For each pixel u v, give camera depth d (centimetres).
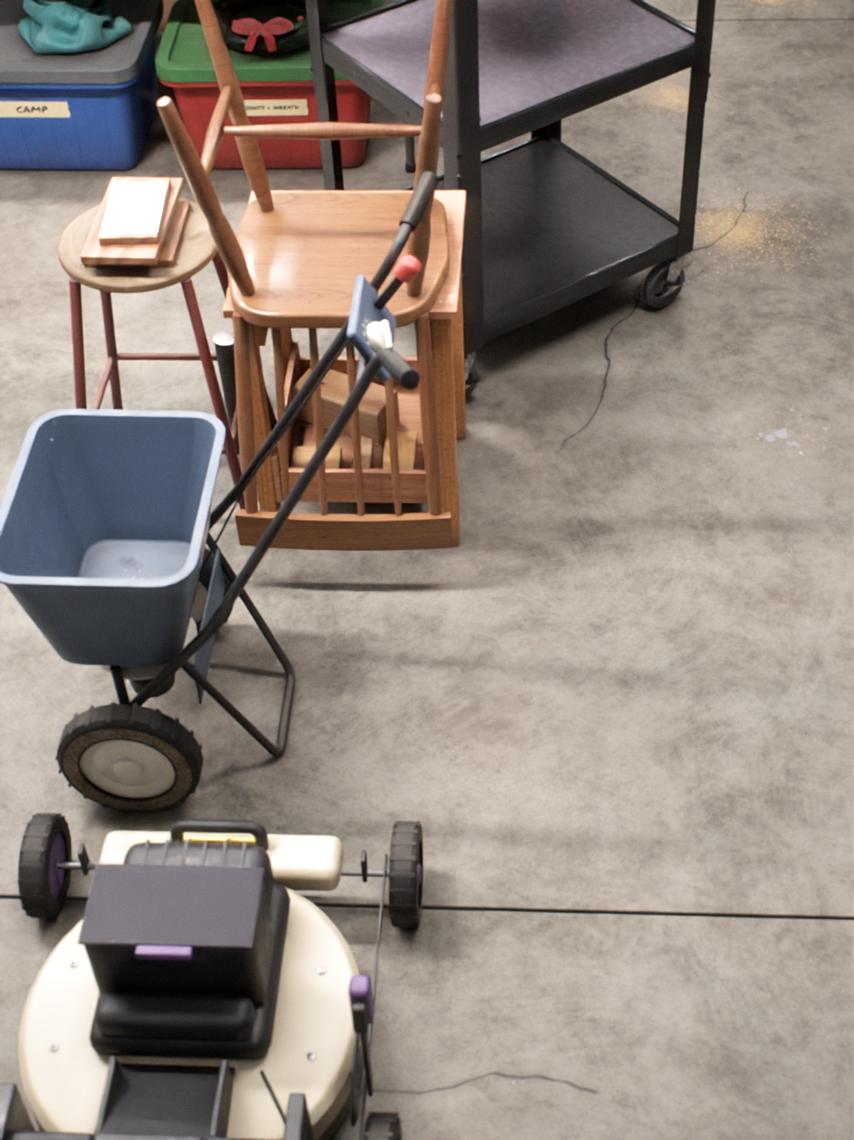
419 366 300.4
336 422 241.4
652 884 280.1
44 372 387.0
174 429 287.1
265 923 240.7
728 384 375.5
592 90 339.8
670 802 292.2
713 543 338.7
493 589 331.3
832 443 359.7
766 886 279.1
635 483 352.6
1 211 437.3
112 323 346.0
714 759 298.8
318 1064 241.3
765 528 341.4
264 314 293.9
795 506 345.8
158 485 293.4
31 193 443.2
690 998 264.4
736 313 394.6
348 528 319.2
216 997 237.1
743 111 461.7
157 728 278.5
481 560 337.4
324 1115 238.6
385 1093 254.5
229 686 315.1
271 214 316.4
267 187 314.2
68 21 424.8
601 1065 256.6
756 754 299.3
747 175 438.0
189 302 309.8
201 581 311.2
